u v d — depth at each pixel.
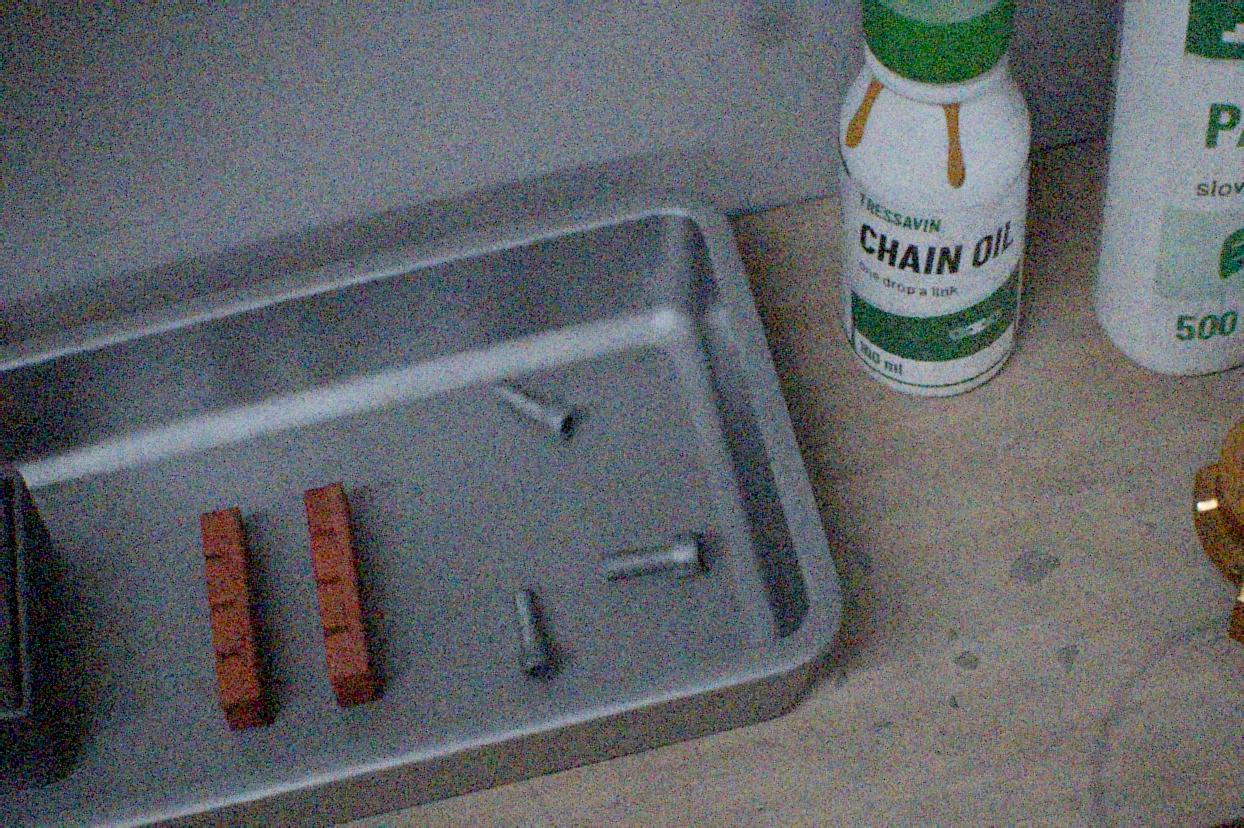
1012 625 0.490
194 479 0.519
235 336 0.512
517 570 0.500
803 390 0.530
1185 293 0.499
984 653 0.486
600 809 0.468
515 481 0.515
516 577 0.499
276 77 0.493
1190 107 0.456
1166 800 0.463
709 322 0.520
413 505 0.512
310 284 0.509
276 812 0.451
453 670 0.486
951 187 0.470
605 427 0.522
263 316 0.510
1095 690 0.480
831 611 0.452
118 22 0.469
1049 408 0.524
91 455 0.522
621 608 0.493
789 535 0.466
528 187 0.539
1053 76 0.554
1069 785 0.467
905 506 0.509
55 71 0.474
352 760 0.437
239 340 0.513
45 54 0.470
